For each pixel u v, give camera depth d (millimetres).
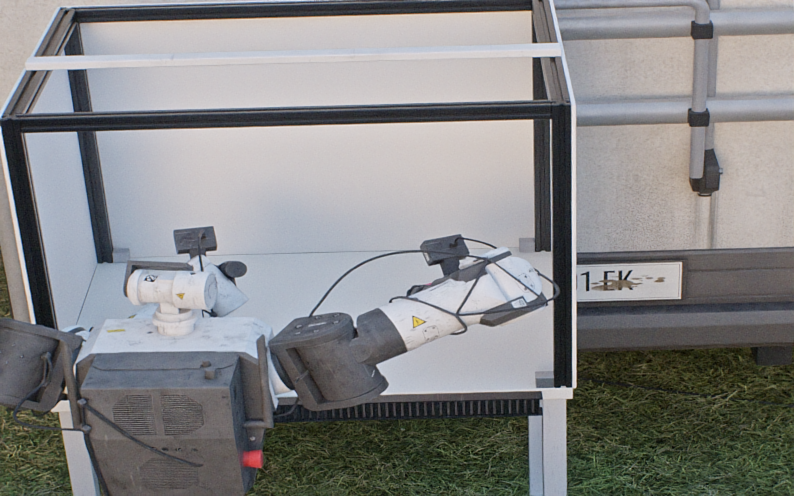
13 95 3372
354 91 3939
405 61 3904
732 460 4926
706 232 4557
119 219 4094
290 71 3914
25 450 5062
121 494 3001
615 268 4574
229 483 2977
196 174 4038
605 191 4494
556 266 3427
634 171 4467
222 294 3424
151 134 3988
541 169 4013
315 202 4076
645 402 5198
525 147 4011
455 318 3030
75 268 3877
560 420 3618
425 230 4114
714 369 5369
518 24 3863
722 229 4553
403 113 3264
